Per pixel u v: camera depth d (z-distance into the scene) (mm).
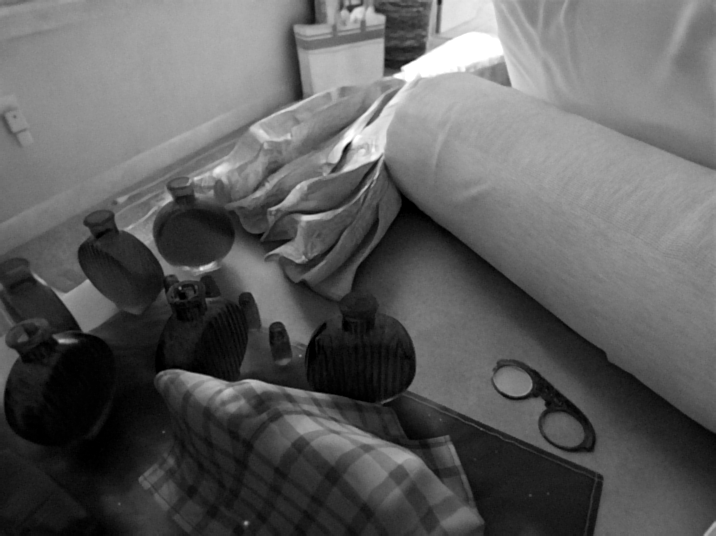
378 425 404
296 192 616
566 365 485
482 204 516
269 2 2141
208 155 1983
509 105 539
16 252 1455
